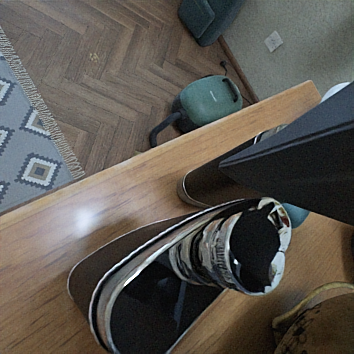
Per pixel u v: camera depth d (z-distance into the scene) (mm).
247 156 65
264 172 66
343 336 111
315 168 51
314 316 136
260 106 244
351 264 250
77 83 1023
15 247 113
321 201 63
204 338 148
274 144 55
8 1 968
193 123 1102
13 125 851
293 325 149
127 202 147
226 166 77
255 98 1607
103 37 1155
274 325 171
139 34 1277
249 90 1610
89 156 965
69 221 128
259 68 1510
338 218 66
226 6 1264
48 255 119
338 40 1164
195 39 1482
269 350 169
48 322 112
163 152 170
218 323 155
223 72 1551
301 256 214
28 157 848
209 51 1538
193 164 180
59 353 110
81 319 118
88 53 1090
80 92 1020
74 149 943
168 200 161
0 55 895
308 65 1305
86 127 991
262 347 167
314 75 1304
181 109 1084
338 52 1185
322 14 1166
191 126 1120
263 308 177
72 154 932
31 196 824
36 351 107
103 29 1169
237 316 164
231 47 1586
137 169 156
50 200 126
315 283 213
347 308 126
